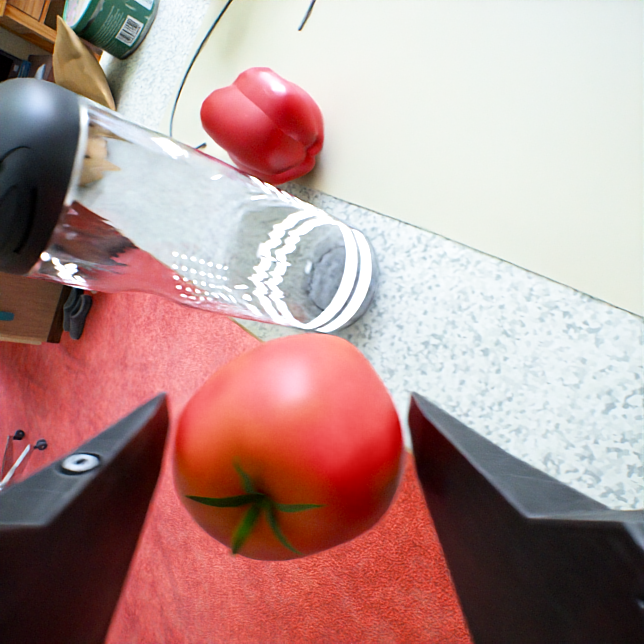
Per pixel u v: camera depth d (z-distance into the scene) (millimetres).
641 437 194
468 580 92
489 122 259
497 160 254
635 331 201
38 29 1493
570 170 227
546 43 242
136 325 1933
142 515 103
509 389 235
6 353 3120
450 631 946
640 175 206
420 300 275
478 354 249
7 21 1562
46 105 141
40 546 66
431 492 109
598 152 219
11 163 134
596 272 214
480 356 248
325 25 359
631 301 203
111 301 2115
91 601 81
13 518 67
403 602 1026
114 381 2000
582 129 225
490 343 245
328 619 1147
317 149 317
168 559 1605
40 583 66
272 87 293
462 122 271
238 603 1357
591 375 211
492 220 252
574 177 226
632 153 209
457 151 271
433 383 263
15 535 60
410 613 1011
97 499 83
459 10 280
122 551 93
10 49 1756
